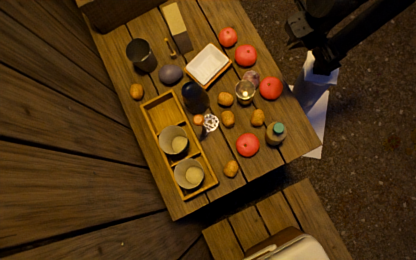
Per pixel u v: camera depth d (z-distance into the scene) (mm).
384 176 1460
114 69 931
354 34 706
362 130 1511
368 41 1588
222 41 866
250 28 904
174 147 850
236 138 849
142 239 600
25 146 388
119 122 839
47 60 579
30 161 383
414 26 1574
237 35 904
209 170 792
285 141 832
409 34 1570
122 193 615
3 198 313
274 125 710
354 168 1483
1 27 477
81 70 739
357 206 1450
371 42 1586
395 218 1422
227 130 856
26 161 375
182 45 860
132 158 790
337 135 1521
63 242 369
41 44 588
